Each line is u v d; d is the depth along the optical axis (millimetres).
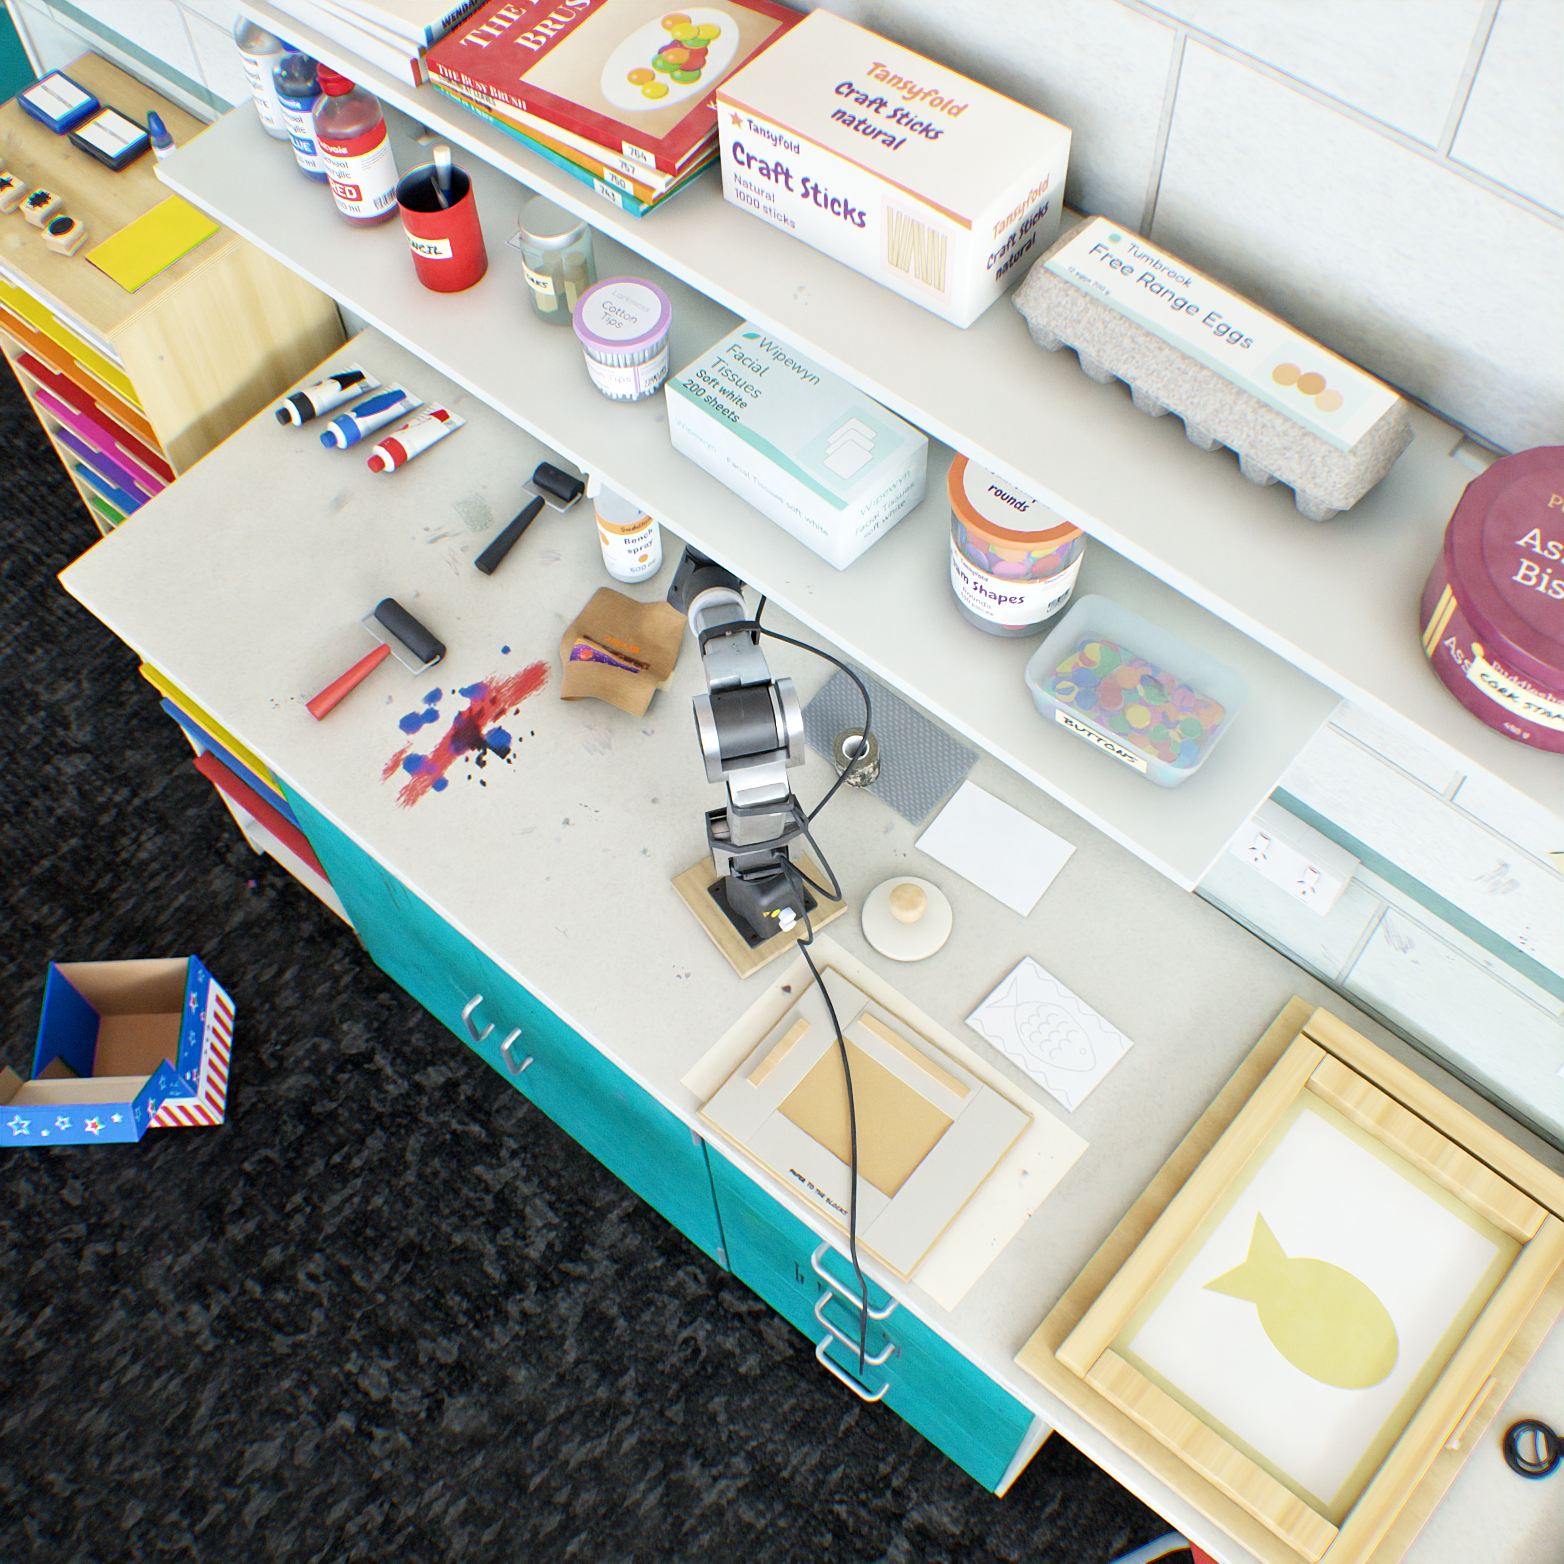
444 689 2128
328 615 2186
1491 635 1068
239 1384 2496
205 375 2352
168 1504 2413
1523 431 1213
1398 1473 1619
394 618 2143
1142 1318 1724
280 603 2197
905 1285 1768
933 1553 2371
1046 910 1969
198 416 2386
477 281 1822
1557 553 1089
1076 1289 1744
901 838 2017
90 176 2308
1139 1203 1786
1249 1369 1697
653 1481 2425
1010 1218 1799
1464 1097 1851
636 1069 1886
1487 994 1720
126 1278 2574
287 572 2220
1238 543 1204
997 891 1977
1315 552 1199
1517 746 1121
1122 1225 1775
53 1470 2436
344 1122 2690
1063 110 1299
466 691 2126
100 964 2616
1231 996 1914
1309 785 1687
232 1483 2428
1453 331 1195
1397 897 1714
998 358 1290
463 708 2114
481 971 2190
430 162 1920
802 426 1608
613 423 1726
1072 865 1996
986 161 1244
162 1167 2658
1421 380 1245
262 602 2198
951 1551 2372
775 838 1793
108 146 2309
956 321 1302
